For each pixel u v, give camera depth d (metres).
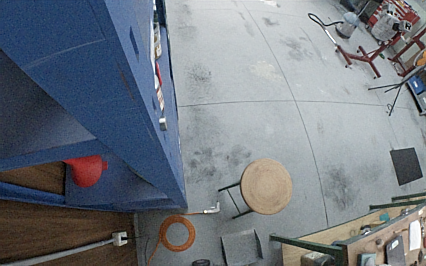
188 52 1.937
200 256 1.375
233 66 1.857
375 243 0.532
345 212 1.387
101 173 0.561
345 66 1.857
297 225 1.395
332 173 1.496
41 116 0.127
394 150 1.519
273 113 1.682
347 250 0.543
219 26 2.078
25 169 0.393
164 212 1.479
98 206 0.790
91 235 0.707
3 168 0.139
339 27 1.979
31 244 0.371
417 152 1.493
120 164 0.566
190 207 1.482
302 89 1.761
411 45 1.489
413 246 0.490
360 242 0.542
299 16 2.206
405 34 1.587
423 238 0.485
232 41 1.981
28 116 0.129
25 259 0.323
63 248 0.505
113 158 0.573
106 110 0.080
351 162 1.514
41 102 0.132
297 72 1.832
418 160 1.458
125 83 0.065
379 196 1.394
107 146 0.121
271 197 0.890
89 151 0.136
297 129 1.629
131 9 0.059
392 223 0.549
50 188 0.495
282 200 0.882
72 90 0.062
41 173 0.459
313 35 2.059
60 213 0.528
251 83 1.786
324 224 1.377
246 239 1.390
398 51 1.887
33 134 0.123
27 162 0.136
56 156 0.135
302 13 2.243
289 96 1.736
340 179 1.476
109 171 0.562
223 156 1.583
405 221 0.536
